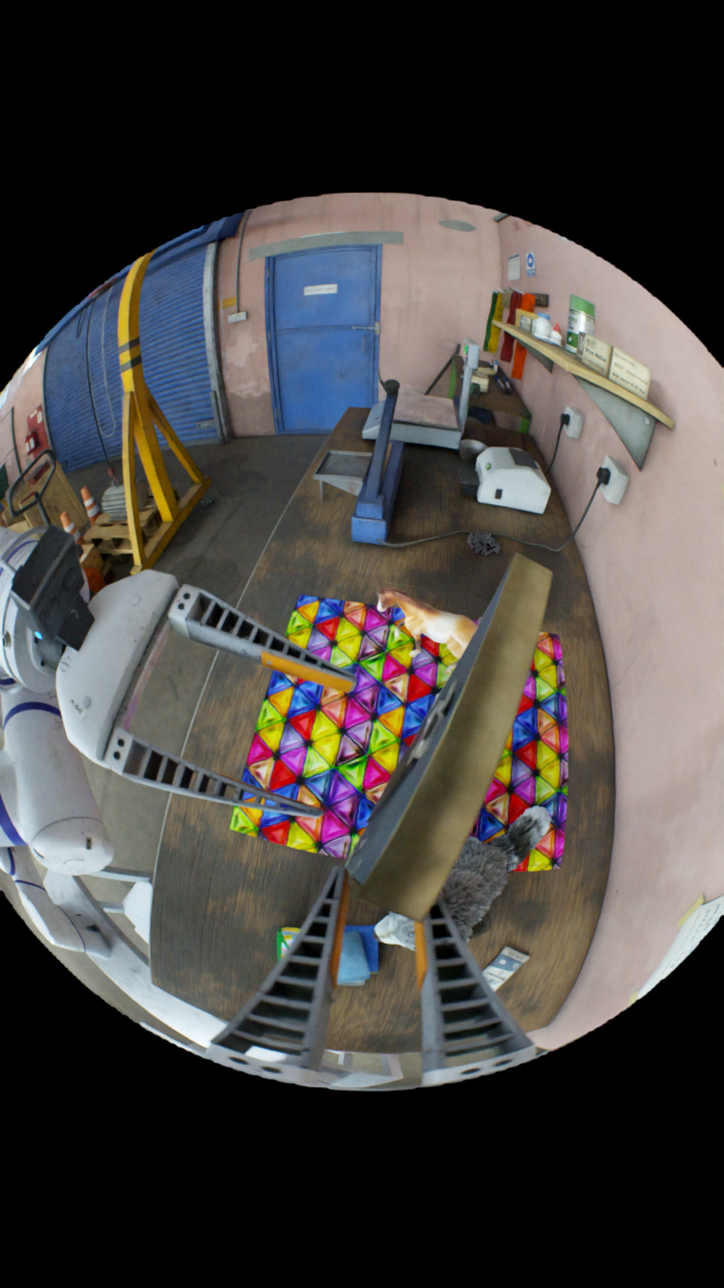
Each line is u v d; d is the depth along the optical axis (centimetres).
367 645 69.9
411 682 65.9
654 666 49.4
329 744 59.5
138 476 270.0
